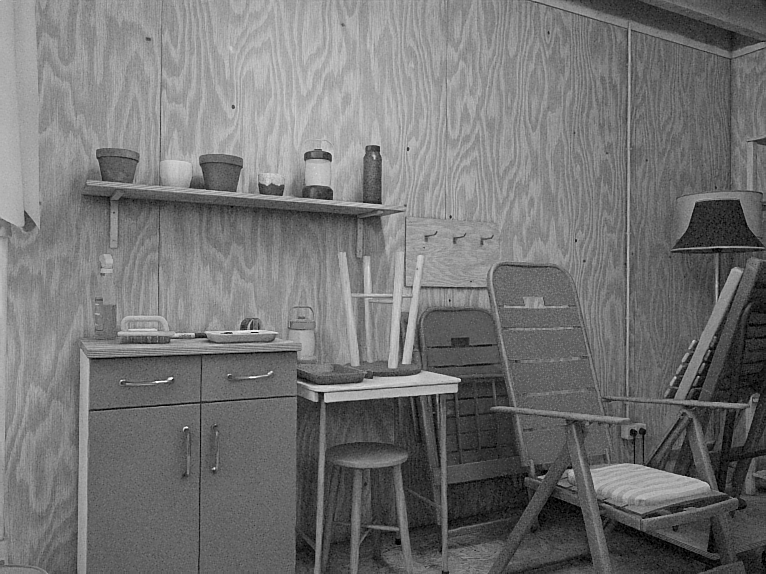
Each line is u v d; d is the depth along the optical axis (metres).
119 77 2.213
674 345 3.580
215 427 1.880
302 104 2.533
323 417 2.032
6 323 1.846
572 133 3.219
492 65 2.981
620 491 1.854
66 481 2.131
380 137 2.699
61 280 2.126
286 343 1.982
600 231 3.310
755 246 2.629
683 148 3.623
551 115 3.153
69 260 2.137
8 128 1.773
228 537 1.911
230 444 1.915
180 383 1.847
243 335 1.981
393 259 2.726
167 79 2.289
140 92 2.246
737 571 1.941
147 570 1.802
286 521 1.998
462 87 2.900
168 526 1.830
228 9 2.394
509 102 3.028
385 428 2.705
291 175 2.510
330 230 2.588
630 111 3.394
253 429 1.949
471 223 2.906
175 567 1.838
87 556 1.730
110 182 1.995
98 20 2.182
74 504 2.142
